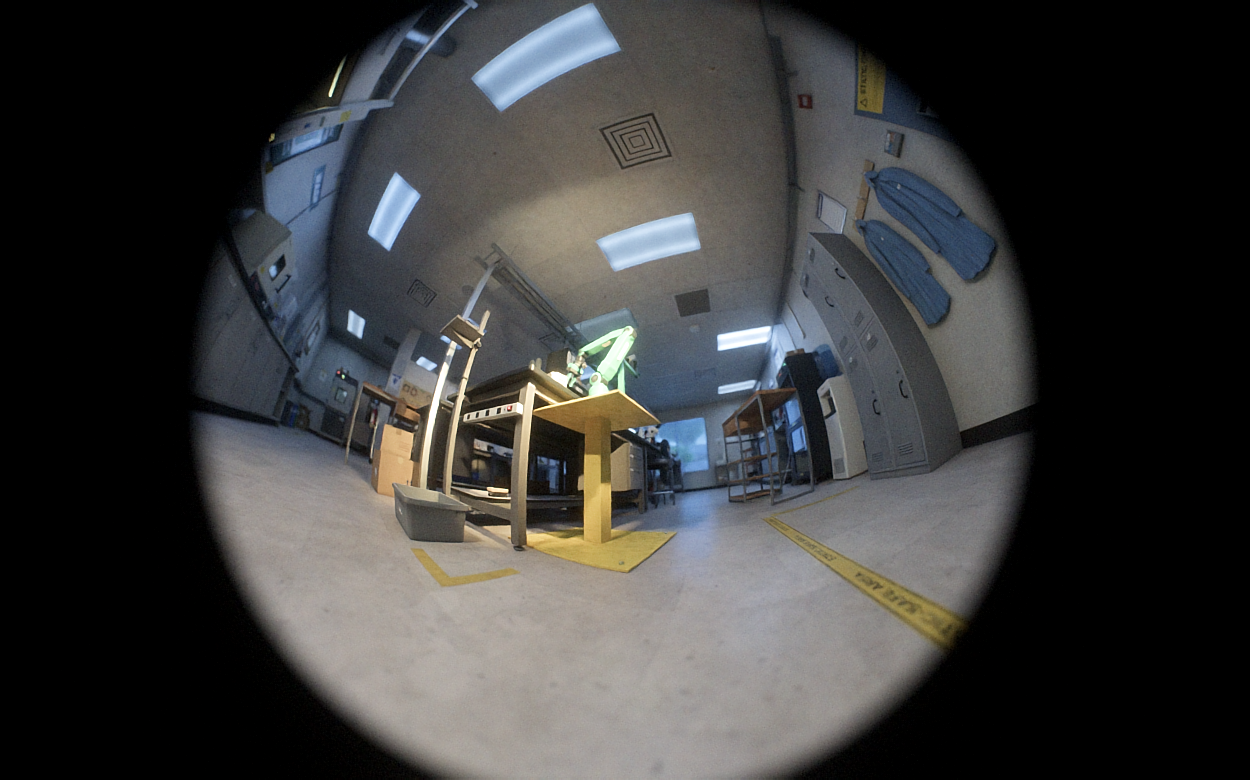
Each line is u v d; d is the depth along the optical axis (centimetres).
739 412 203.4
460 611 19.2
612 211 179.5
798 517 72.4
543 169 125.5
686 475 635.5
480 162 99.2
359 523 28.4
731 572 42.5
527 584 40.6
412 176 76.4
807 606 14.0
